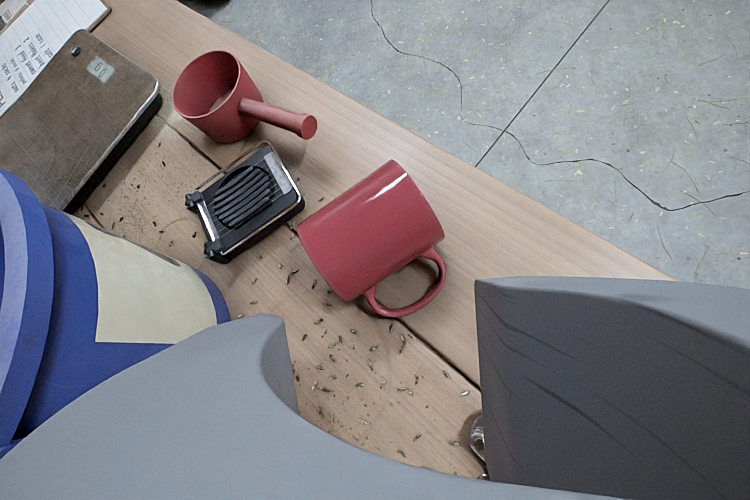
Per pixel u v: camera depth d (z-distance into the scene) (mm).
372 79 1512
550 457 64
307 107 403
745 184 1010
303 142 390
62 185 447
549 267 281
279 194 349
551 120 1230
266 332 55
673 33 1191
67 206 453
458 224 313
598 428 53
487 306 83
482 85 1348
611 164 1132
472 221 310
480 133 1295
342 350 312
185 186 425
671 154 1089
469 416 269
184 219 410
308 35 1701
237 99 372
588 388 54
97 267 220
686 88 1130
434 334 293
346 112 384
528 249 290
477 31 1424
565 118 1218
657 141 1111
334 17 1684
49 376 178
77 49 523
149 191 440
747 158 1027
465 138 1307
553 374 60
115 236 273
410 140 351
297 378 314
